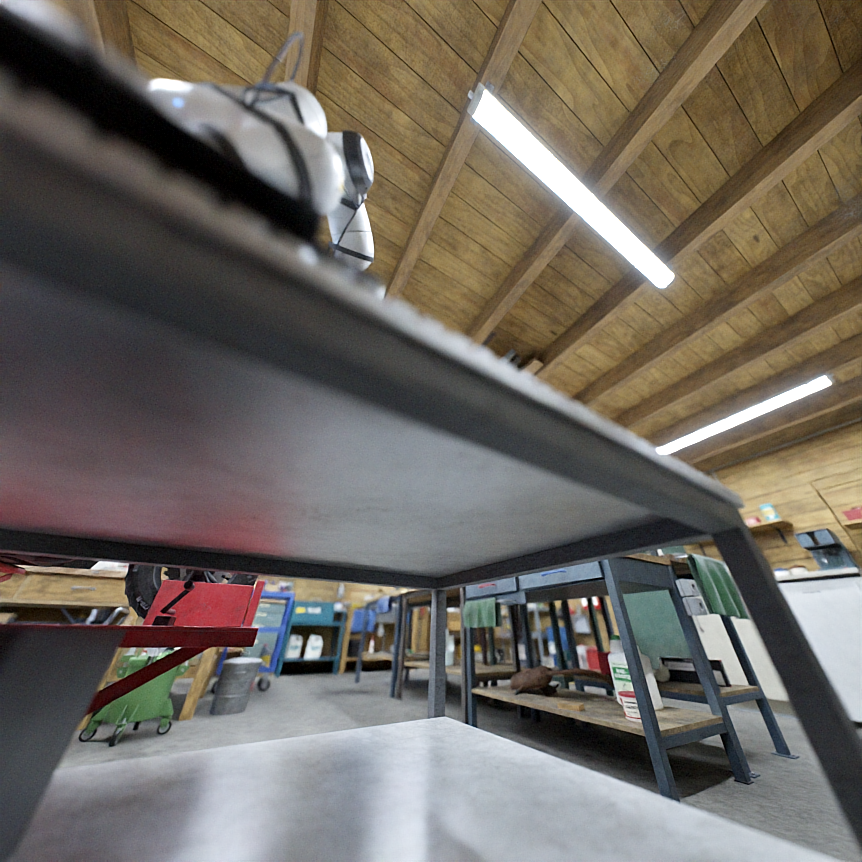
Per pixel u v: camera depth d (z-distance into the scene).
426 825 0.460
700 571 1.610
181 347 0.265
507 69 1.033
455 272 1.777
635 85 1.169
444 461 0.435
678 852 0.407
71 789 0.556
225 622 1.138
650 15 1.037
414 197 1.474
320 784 0.582
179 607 1.094
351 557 0.980
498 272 1.775
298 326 0.199
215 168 0.216
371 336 0.234
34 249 0.154
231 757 0.705
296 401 0.325
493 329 2.105
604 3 1.018
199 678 2.065
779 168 1.245
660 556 1.688
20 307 0.233
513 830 0.450
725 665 2.461
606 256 1.696
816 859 0.396
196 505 0.592
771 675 2.239
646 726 1.072
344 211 0.767
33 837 0.425
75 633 0.345
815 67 1.129
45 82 0.181
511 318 2.031
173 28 1.067
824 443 2.728
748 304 1.754
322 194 0.463
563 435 0.331
